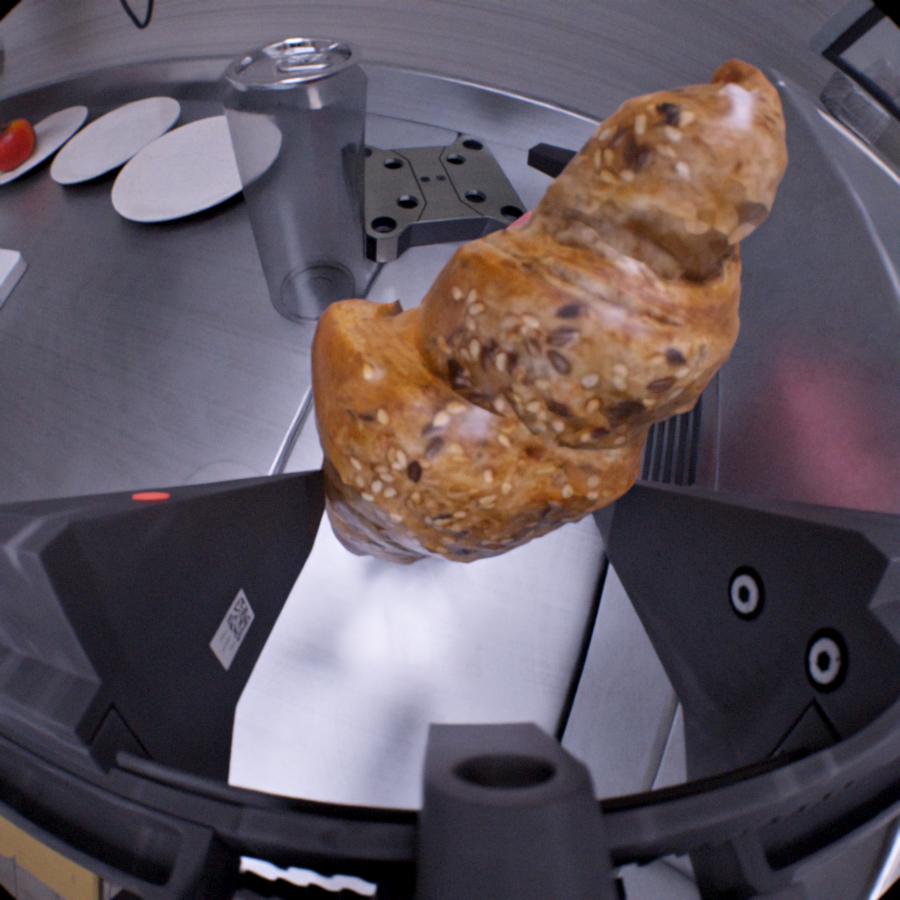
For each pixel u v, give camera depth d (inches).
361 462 3.05
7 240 11.65
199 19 11.71
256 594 3.02
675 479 7.85
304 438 10.44
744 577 2.21
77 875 24.30
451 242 13.09
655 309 2.18
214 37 12.72
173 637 2.09
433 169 12.93
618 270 2.19
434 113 14.87
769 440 5.38
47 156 12.83
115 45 12.33
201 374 10.67
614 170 1.97
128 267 11.61
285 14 11.77
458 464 2.82
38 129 13.97
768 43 8.03
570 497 2.96
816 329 4.71
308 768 7.92
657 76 11.22
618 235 2.14
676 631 2.87
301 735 8.17
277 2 11.20
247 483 3.03
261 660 8.63
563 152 4.59
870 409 3.51
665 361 2.22
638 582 3.43
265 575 3.15
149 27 11.70
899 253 3.60
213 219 12.56
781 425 5.17
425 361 3.00
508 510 3.01
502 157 15.13
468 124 15.00
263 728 8.10
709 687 2.43
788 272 5.53
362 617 9.24
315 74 5.35
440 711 8.73
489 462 2.83
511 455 2.82
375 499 3.14
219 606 2.55
